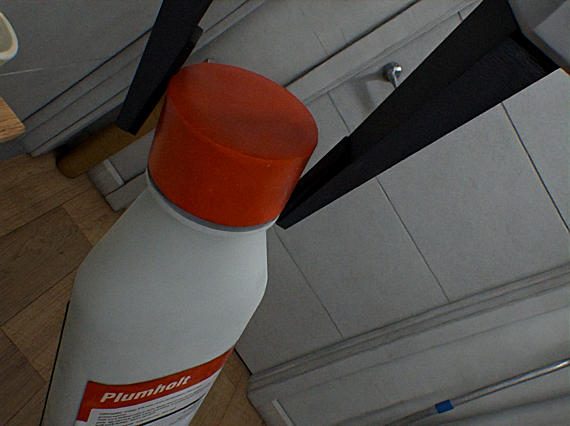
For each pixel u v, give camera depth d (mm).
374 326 1878
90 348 153
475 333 1691
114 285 141
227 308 158
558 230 1605
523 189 1580
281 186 121
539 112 1493
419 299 1796
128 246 139
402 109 121
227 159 111
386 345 1786
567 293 1573
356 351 1843
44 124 1571
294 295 1906
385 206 1695
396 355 1790
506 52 102
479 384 1778
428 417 1877
